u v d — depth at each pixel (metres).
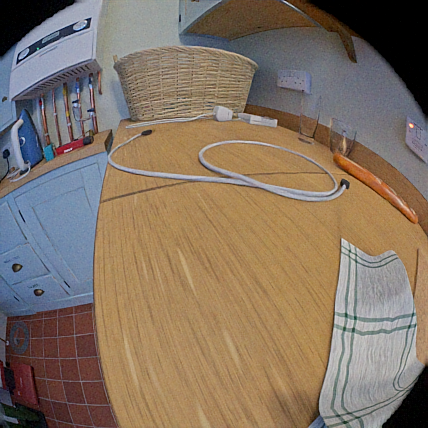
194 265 0.080
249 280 0.074
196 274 0.077
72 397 0.519
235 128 0.352
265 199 0.121
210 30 0.386
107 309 0.064
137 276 0.076
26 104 0.346
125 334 0.057
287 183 0.144
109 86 0.568
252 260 0.082
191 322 0.061
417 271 0.055
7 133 0.405
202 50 0.303
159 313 0.064
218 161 0.173
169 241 0.091
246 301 0.067
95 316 0.061
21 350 0.608
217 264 0.081
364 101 0.175
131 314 0.063
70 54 0.217
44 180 0.464
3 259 0.525
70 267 0.784
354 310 0.052
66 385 0.565
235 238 0.092
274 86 0.478
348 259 0.078
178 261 0.082
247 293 0.070
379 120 0.163
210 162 0.170
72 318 0.900
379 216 0.120
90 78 0.448
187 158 0.179
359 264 0.074
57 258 0.705
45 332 0.781
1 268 0.542
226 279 0.075
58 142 0.649
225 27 0.334
